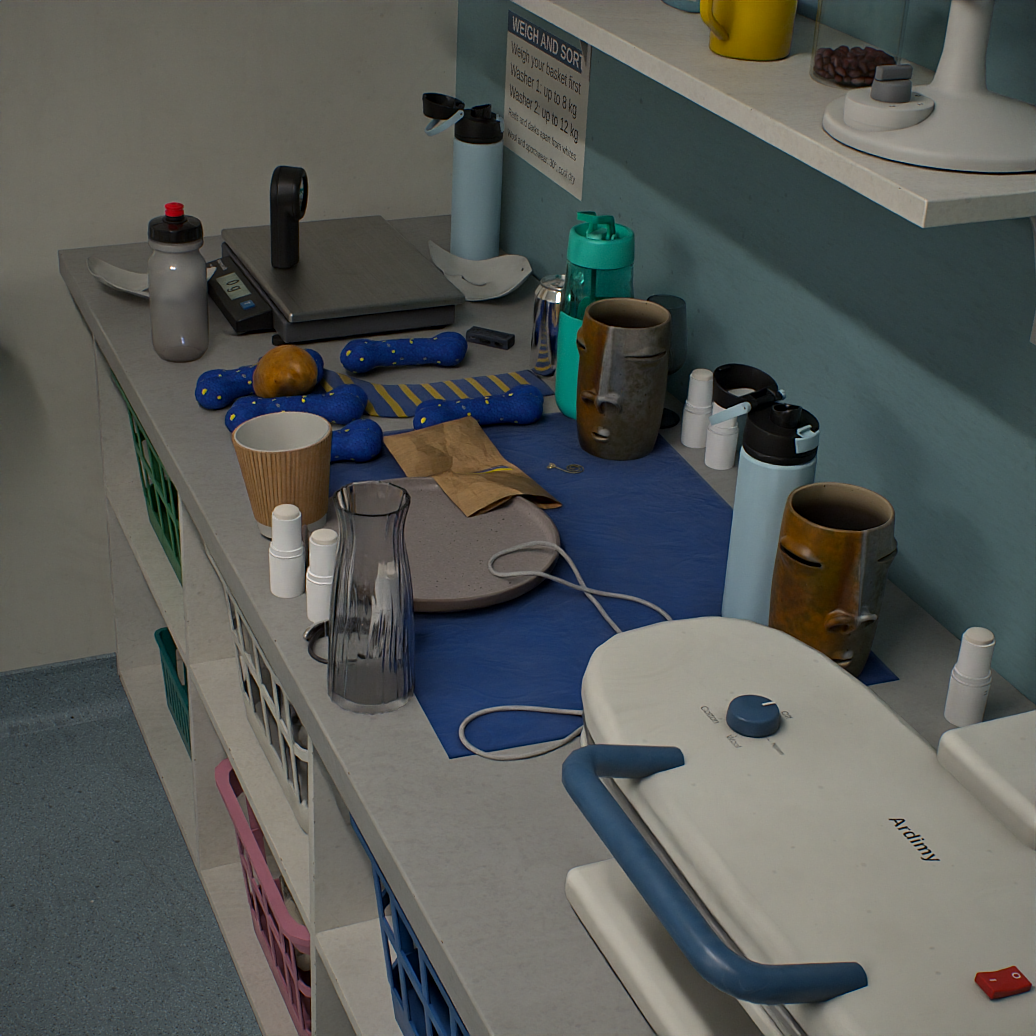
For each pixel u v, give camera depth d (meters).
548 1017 1.264
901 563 1.826
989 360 1.641
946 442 1.722
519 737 1.565
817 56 1.595
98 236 2.665
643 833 1.268
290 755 2.169
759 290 2.008
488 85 2.656
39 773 2.886
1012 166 1.360
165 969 2.499
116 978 2.478
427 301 2.352
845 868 1.174
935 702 1.647
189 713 2.399
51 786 2.857
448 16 2.722
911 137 1.378
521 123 2.561
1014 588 1.658
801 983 1.053
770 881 1.159
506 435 2.113
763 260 1.990
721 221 2.065
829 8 1.795
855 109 1.398
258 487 1.816
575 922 1.354
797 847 1.191
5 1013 2.409
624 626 1.739
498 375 2.265
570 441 2.106
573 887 1.340
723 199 2.053
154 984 2.471
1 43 2.481
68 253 2.596
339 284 2.383
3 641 2.919
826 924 1.124
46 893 2.629
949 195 1.311
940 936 1.119
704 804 1.229
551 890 1.386
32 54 2.505
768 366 2.016
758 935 1.124
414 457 2.013
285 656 1.666
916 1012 1.058
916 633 1.755
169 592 2.505
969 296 1.654
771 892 1.149
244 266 2.472
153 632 2.946
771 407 1.680
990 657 1.583
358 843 1.861
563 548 1.873
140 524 2.677
